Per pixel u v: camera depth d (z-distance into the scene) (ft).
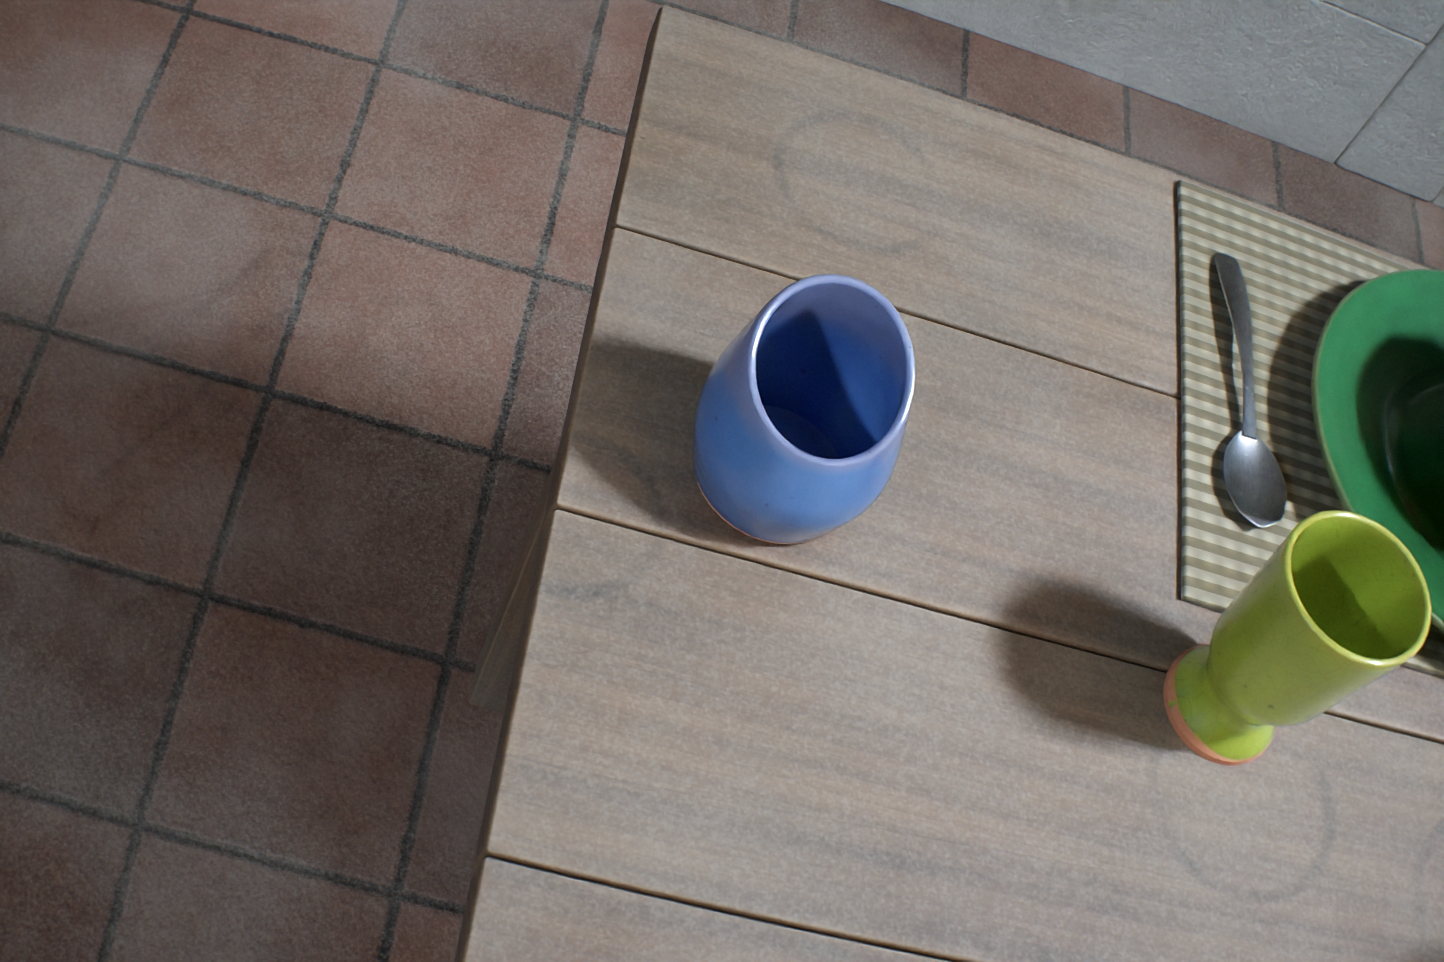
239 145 6.038
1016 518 2.991
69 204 5.726
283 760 4.994
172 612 5.122
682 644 2.697
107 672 4.970
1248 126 7.562
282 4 6.419
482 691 5.162
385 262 5.959
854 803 2.640
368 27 6.472
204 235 5.813
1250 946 2.696
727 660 2.704
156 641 5.062
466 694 5.259
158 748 4.902
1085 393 3.176
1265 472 3.171
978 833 2.671
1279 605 2.563
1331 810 2.869
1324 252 3.542
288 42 6.333
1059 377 3.177
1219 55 7.267
